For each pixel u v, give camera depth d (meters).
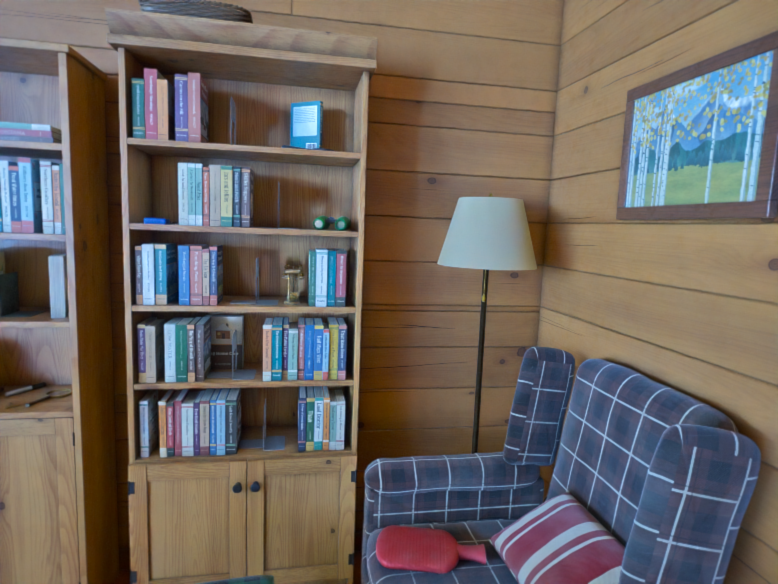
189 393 1.870
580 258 1.938
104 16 1.796
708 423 1.202
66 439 1.650
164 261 1.695
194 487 1.780
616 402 1.489
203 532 1.807
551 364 1.764
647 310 1.564
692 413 1.249
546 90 2.127
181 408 1.767
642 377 1.481
